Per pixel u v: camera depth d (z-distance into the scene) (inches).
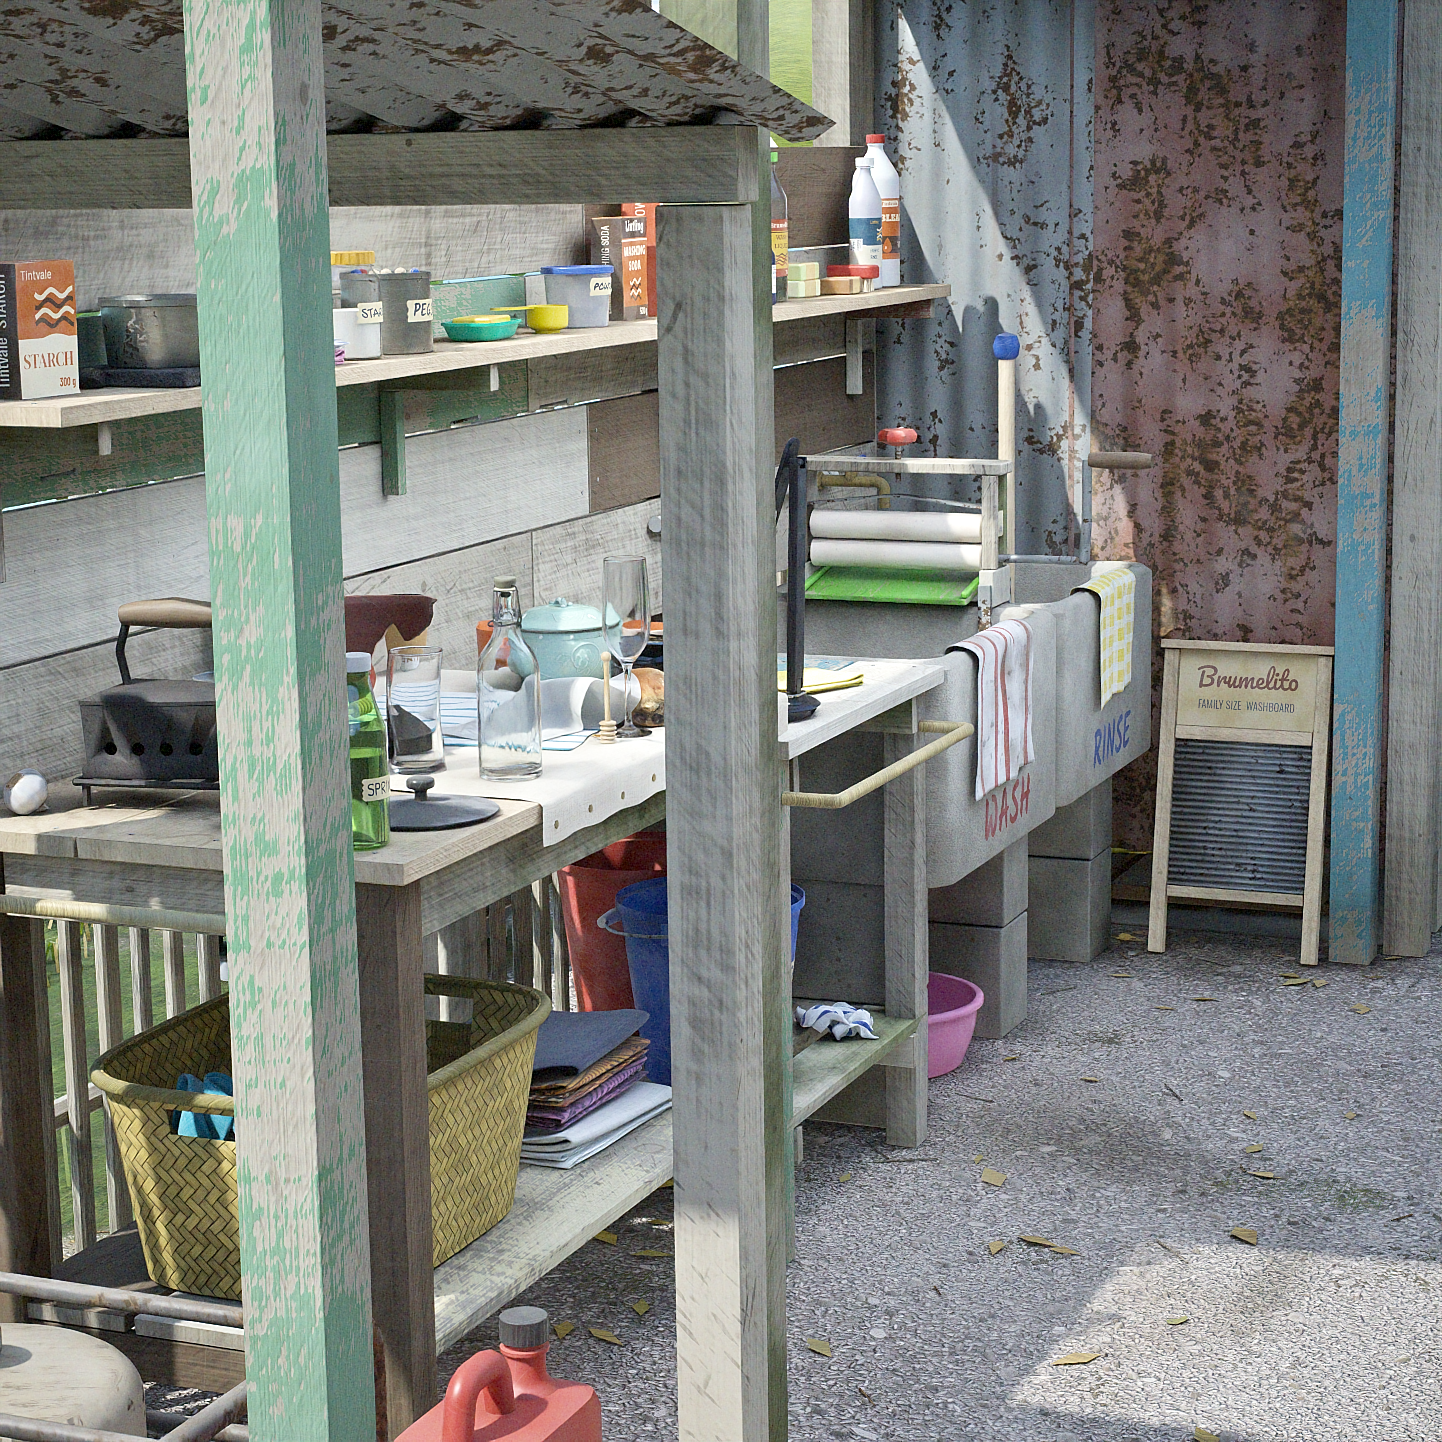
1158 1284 165.93
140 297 143.79
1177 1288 165.30
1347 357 222.67
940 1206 178.81
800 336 225.13
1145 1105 197.05
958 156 235.23
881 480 224.89
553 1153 153.02
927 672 183.53
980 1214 177.35
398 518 170.71
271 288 73.61
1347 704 227.04
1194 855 233.38
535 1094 154.19
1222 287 228.82
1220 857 232.60
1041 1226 175.19
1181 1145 189.02
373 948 125.51
